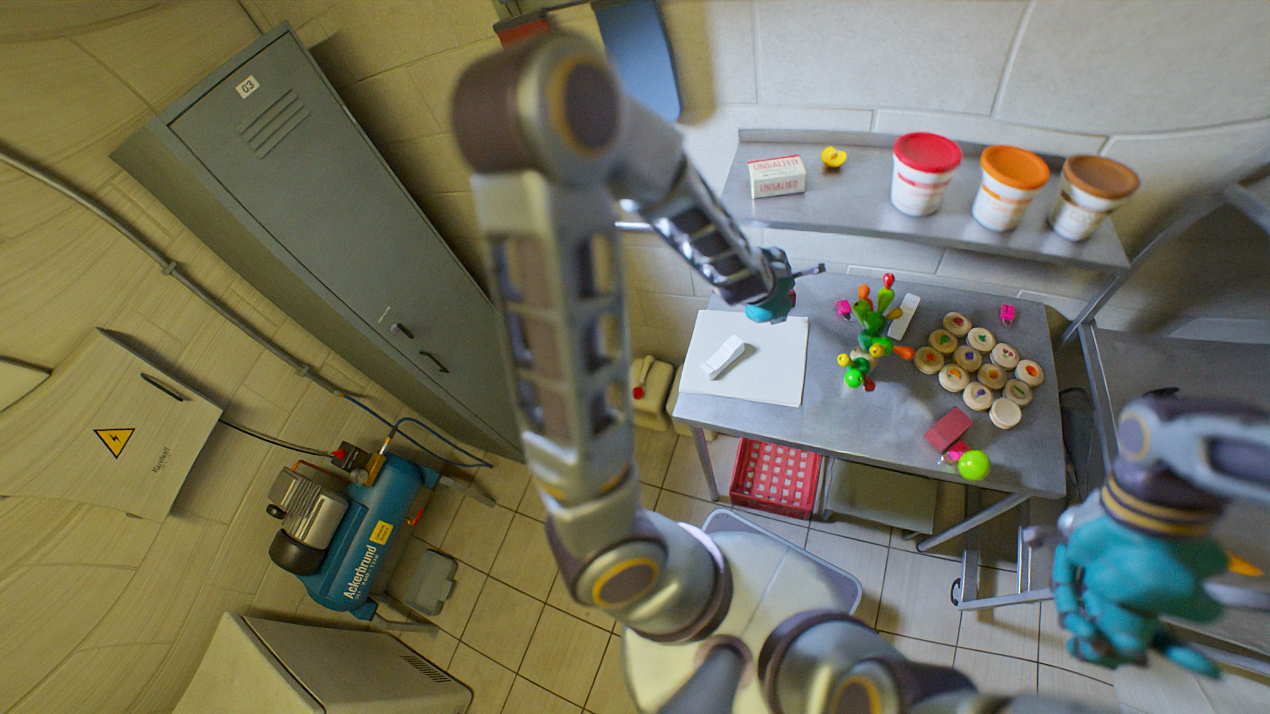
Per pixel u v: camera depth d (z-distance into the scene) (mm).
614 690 1406
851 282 1067
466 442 2100
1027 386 776
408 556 1908
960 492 1429
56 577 763
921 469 792
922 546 1331
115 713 877
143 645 908
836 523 1518
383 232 1121
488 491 1989
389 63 999
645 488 1800
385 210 1112
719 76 790
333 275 1010
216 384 1111
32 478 654
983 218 602
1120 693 940
